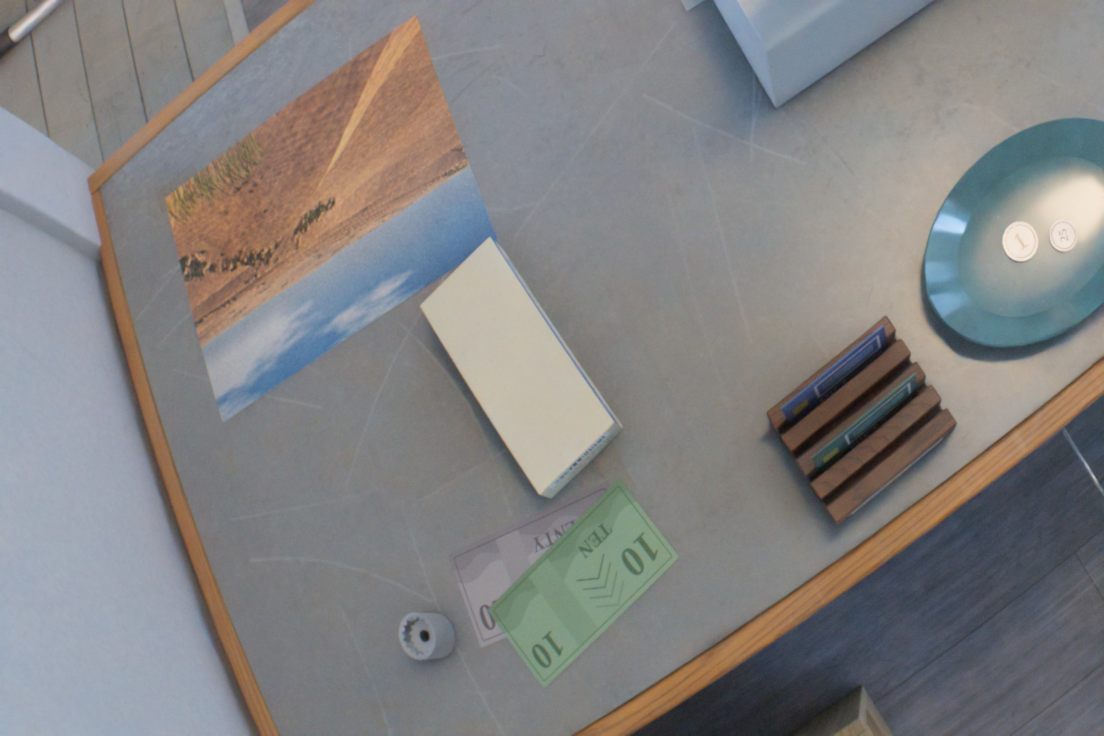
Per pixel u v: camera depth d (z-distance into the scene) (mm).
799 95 883
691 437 802
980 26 900
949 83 885
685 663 750
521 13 907
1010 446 798
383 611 755
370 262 841
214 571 757
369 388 810
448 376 814
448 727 728
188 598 742
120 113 1879
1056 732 1555
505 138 873
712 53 894
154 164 868
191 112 884
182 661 684
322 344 819
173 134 877
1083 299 817
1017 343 799
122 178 864
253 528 770
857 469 760
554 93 885
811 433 767
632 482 791
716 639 756
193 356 814
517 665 746
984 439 800
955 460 796
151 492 768
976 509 1667
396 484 787
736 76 888
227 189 860
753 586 768
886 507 786
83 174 860
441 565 768
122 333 818
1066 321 807
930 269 819
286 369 812
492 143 872
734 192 859
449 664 744
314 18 910
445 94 886
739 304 832
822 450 735
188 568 768
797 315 830
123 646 622
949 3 906
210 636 745
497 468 793
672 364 818
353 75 891
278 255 842
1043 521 1659
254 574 758
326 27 907
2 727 495
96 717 561
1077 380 814
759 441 801
